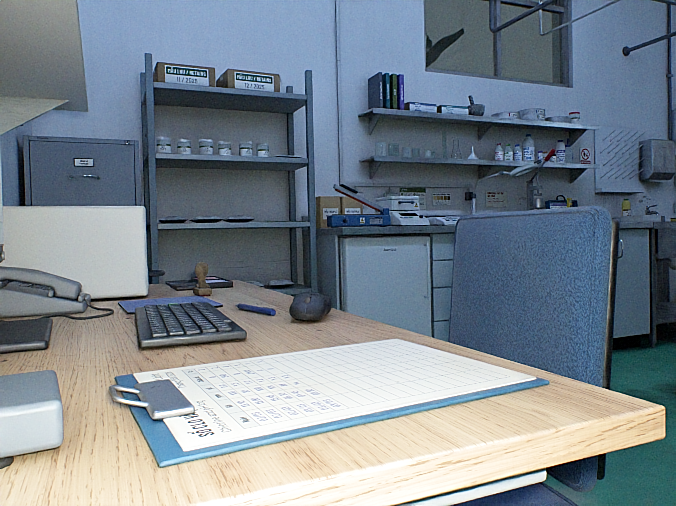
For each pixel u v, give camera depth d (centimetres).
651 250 390.0
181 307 92.7
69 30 88.1
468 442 34.1
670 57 482.9
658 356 364.9
